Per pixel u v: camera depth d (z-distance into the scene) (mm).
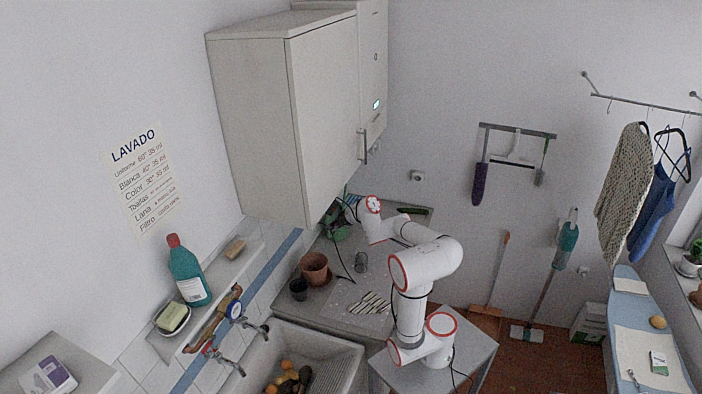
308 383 1625
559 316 2475
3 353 598
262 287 1597
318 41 1075
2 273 579
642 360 1333
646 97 1527
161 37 848
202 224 1164
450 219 2327
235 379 1395
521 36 1604
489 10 1588
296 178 1181
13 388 571
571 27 1495
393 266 1064
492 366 2306
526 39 1603
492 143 1959
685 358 1395
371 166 2304
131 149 838
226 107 1115
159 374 1017
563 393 2061
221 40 986
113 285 836
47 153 626
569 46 1546
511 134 1894
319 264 1837
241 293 1356
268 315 1686
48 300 666
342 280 1824
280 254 1715
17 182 581
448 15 1666
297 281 1730
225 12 1056
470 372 1359
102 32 685
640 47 1422
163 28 846
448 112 1948
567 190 1949
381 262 1926
